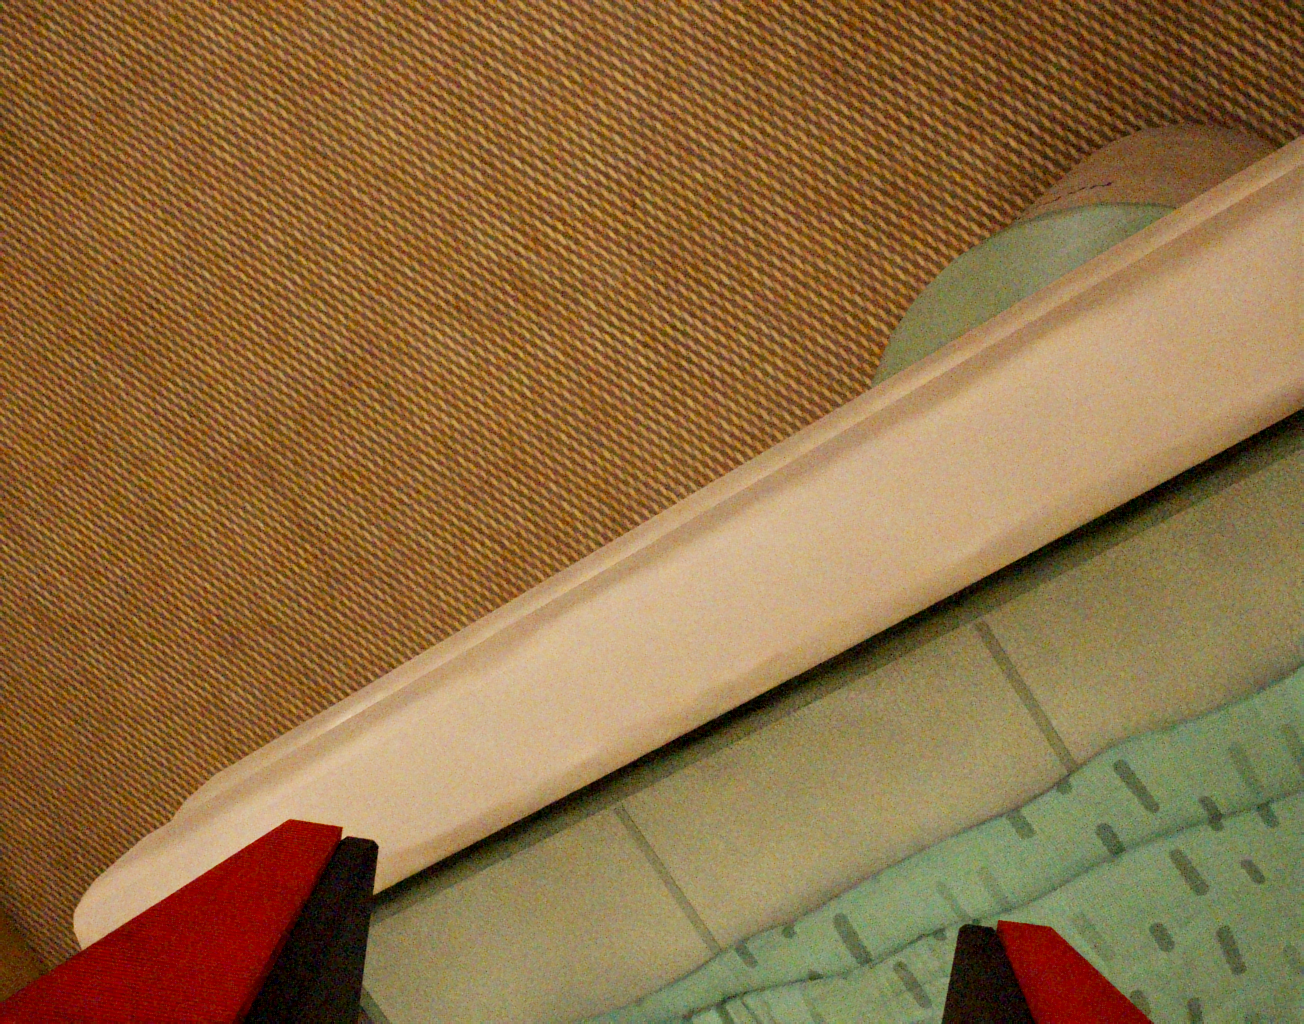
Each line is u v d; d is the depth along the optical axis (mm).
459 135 1296
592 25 1243
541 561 1381
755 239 1255
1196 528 378
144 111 1365
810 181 1231
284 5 1305
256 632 1479
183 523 1468
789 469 396
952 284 872
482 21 1265
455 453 1374
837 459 375
